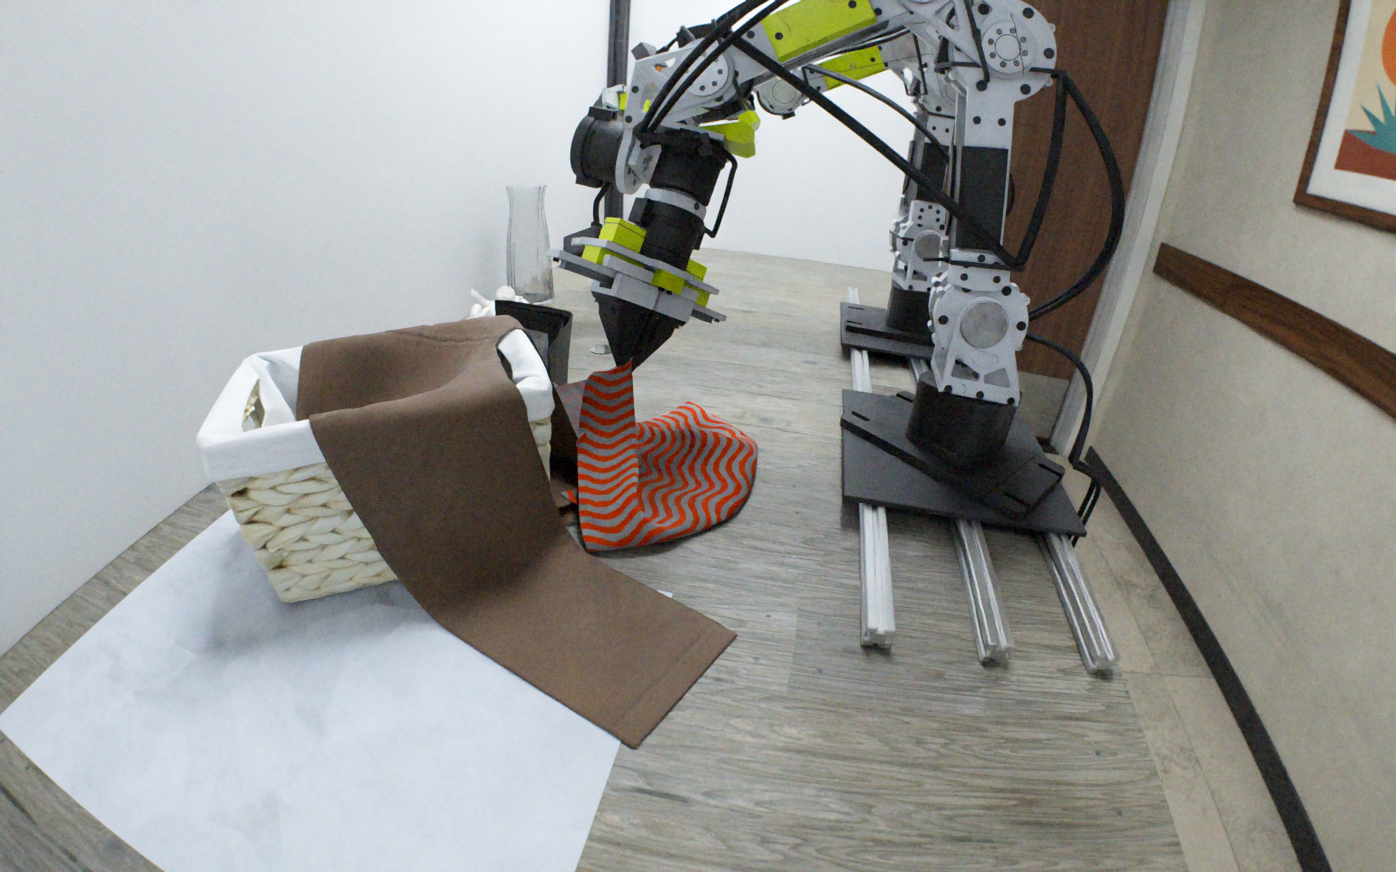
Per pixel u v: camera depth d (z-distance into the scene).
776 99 0.688
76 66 0.247
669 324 0.528
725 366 0.783
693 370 0.764
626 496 0.453
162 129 0.339
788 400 0.707
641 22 1.183
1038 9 1.544
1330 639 0.901
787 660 0.372
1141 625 1.436
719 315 0.579
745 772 0.301
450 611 0.375
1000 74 0.366
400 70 0.605
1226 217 1.401
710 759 0.306
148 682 0.284
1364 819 0.674
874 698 0.348
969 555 0.443
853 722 0.332
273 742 0.273
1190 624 1.410
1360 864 0.642
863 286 1.238
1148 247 1.771
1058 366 2.200
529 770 0.289
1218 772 1.012
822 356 0.844
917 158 0.758
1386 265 0.816
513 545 0.413
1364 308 0.888
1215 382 1.458
